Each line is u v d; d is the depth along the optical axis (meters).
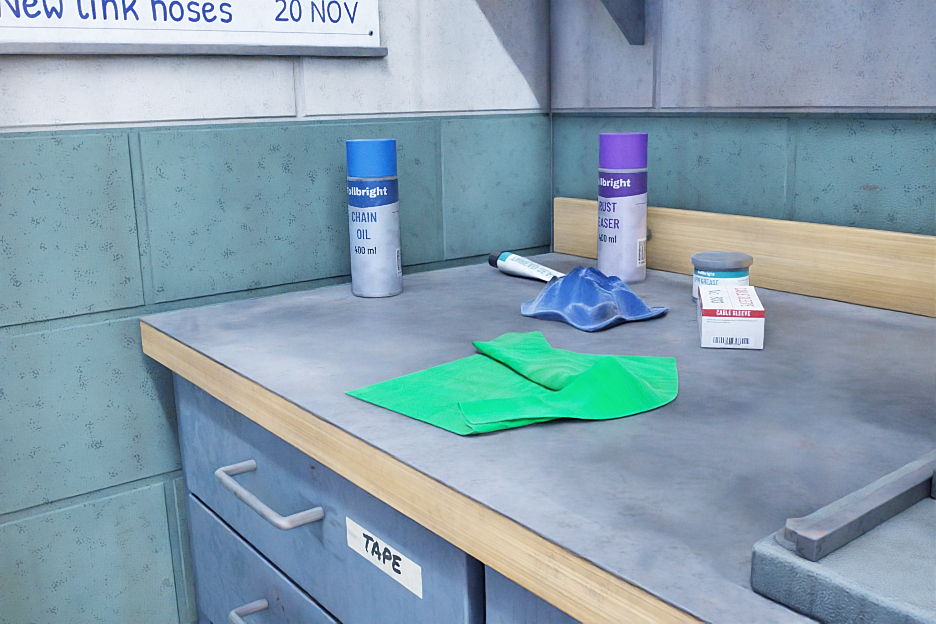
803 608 0.430
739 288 0.983
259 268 1.211
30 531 1.083
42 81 1.009
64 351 1.074
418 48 1.305
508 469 0.617
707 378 0.807
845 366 0.833
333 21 1.200
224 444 0.956
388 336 0.976
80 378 1.091
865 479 0.586
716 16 1.197
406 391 0.782
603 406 0.714
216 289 1.179
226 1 1.108
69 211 1.051
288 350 0.929
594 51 1.380
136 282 1.113
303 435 0.766
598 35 1.368
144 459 1.156
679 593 0.457
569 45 1.420
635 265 1.214
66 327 1.073
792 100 1.127
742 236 1.192
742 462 0.619
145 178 1.099
